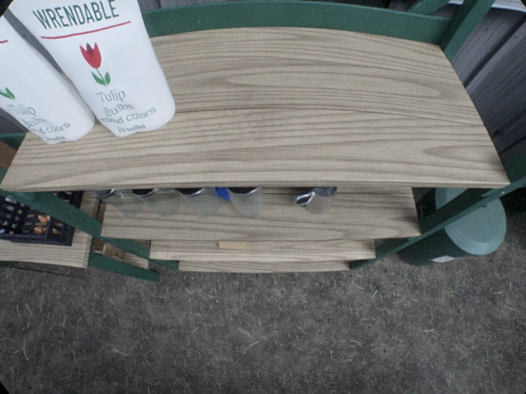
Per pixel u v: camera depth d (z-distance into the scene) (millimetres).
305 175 369
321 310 1438
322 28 530
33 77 282
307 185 382
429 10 461
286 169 373
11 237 686
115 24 242
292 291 1487
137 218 724
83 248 763
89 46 252
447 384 1208
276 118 411
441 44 518
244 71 461
